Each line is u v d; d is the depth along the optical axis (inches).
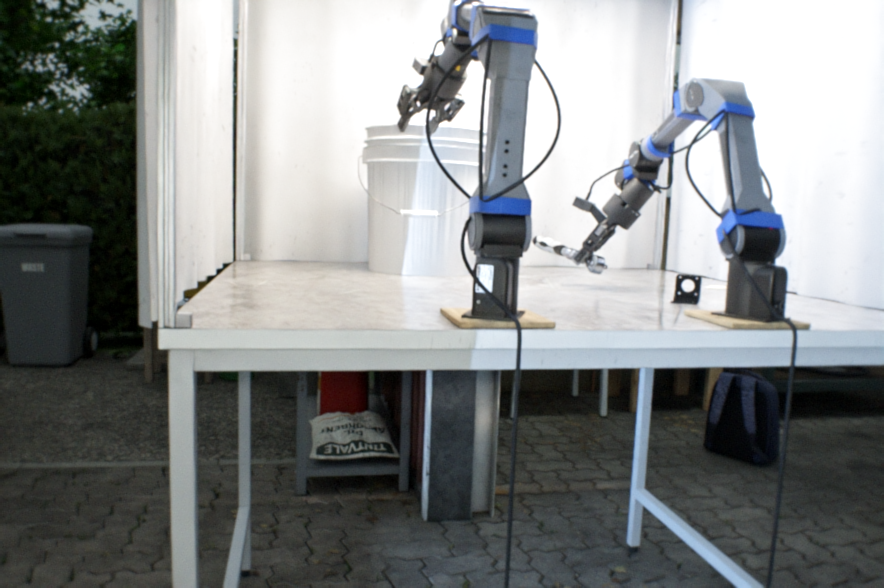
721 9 75.20
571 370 169.92
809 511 102.92
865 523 99.03
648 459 123.75
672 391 173.87
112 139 195.97
